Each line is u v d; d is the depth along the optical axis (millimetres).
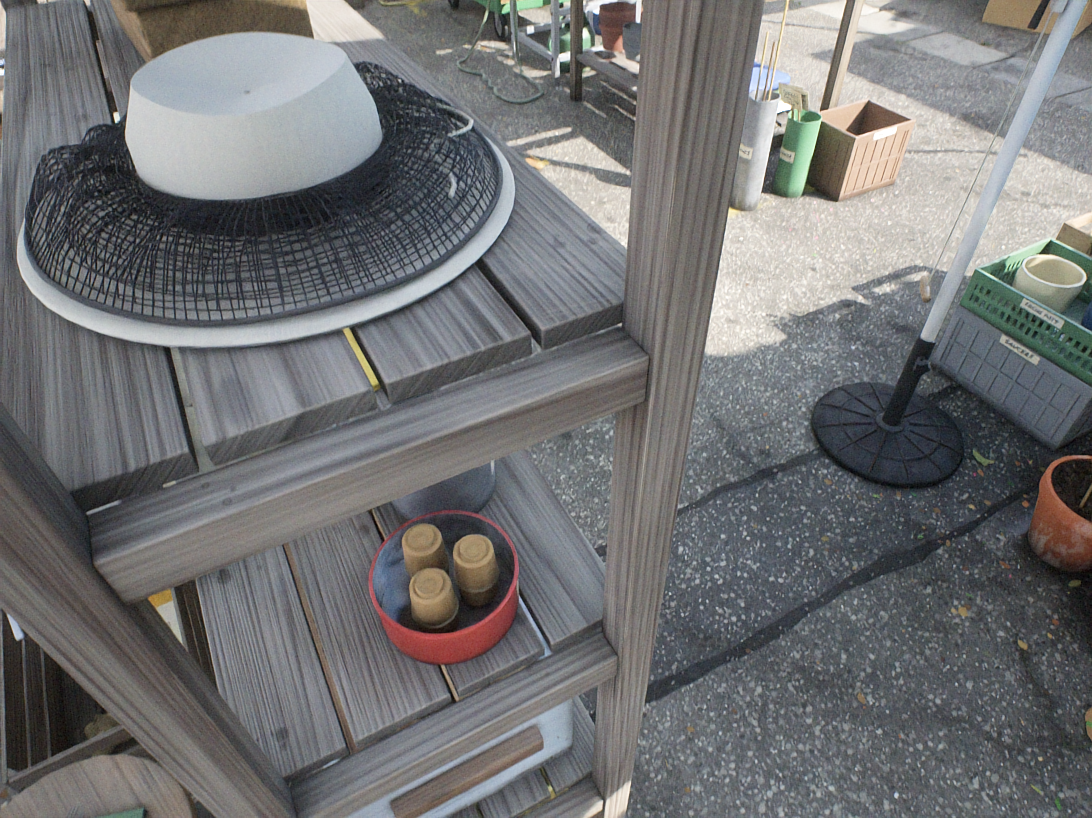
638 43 3155
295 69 456
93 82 663
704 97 300
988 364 1982
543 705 621
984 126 3295
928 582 1635
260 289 402
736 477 1867
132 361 377
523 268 429
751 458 1912
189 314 388
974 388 2046
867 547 1706
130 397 358
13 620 321
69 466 326
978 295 1933
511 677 622
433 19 4603
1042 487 1594
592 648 639
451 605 600
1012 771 1348
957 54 3944
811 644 1537
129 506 329
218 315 387
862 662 1506
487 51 4161
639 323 394
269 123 399
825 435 1930
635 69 3313
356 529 718
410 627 636
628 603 566
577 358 395
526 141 3308
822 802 1319
